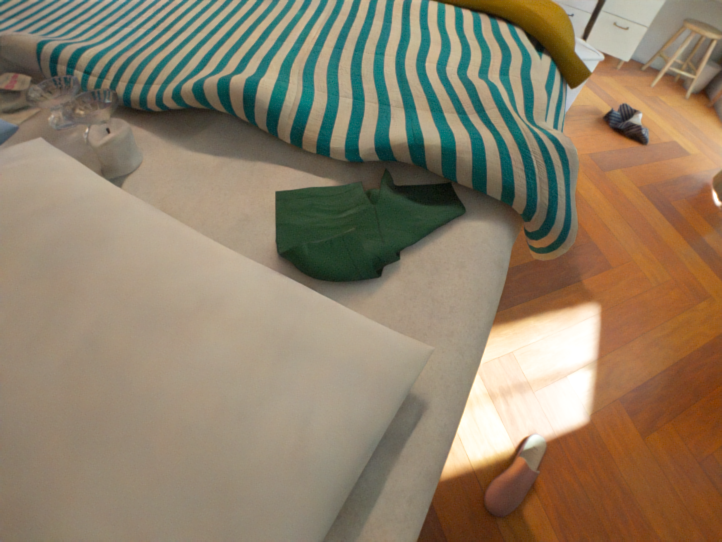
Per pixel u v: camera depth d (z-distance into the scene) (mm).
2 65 666
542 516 797
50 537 189
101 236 336
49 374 247
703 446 913
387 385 331
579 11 2326
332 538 306
